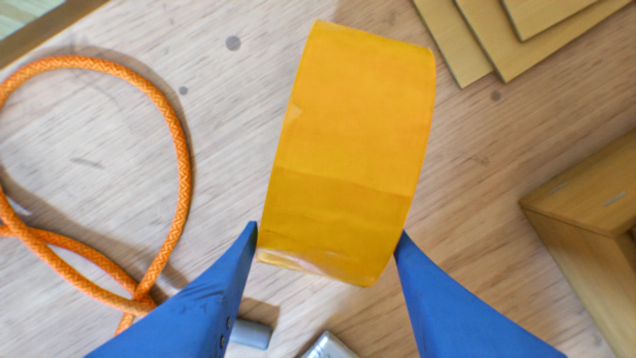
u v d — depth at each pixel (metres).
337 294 0.270
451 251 0.269
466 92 0.259
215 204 0.264
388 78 0.156
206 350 0.113
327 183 0.150
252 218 0.265
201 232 0.266
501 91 0.260
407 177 0.149
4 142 0.259
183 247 0.266
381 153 0.149
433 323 0.115
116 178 0.262
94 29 0.253
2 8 0.399
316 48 0.158
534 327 0.274
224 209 0.264
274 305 0.271
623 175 0.216
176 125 0.253
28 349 0.271
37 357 0.272
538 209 0.240
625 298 0.209
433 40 0.255
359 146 0.148
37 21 0.444
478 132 0.262
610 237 0.185
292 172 0.149
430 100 0.154
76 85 0.256
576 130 0.262
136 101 0.257
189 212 0.264
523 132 0.262
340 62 0.156
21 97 0.256
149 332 0.115
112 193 0.263
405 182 0.150
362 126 0.149
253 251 0.180
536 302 0.272
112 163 0.261
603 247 0.196
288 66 0.257
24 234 0.251
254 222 0.188
